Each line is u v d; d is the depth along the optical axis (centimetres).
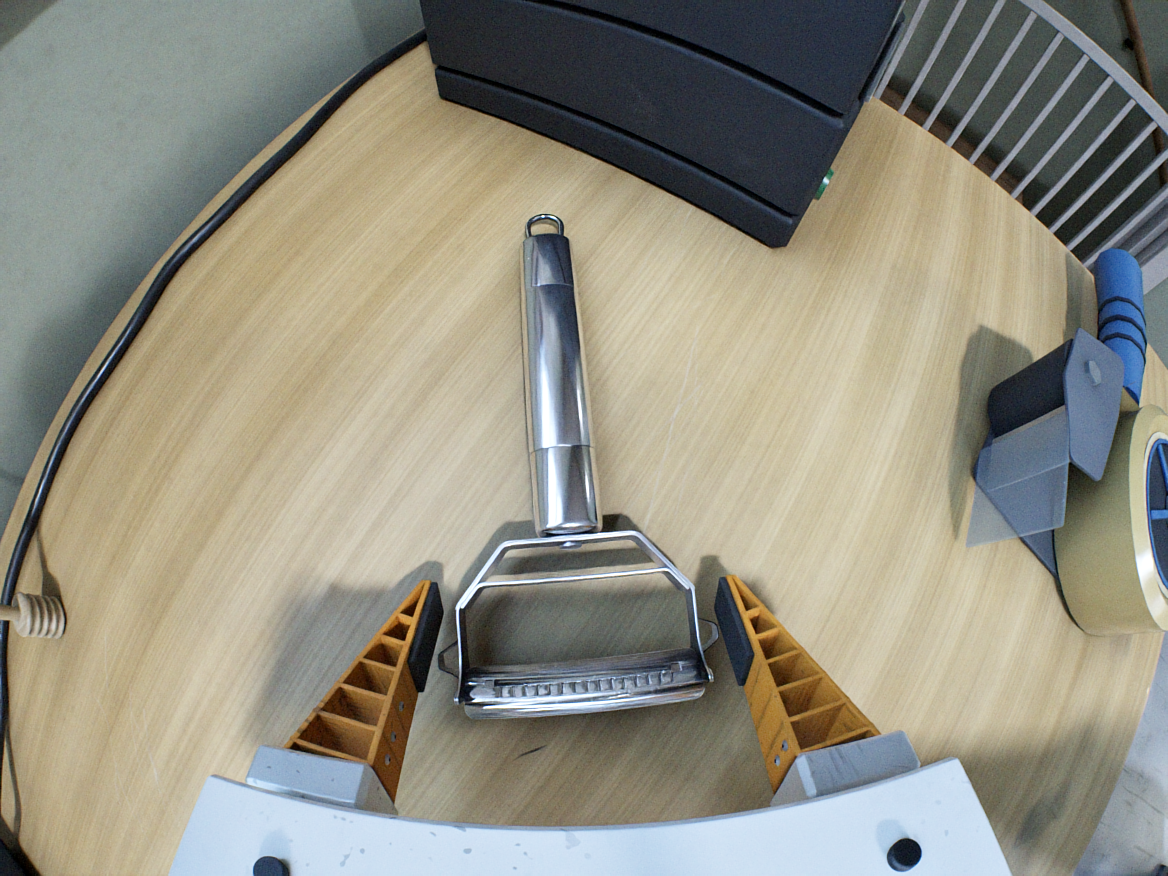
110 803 12.6
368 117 22.6
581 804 14.3
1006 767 13.9
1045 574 16.3
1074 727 14.0
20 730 12.8
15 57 7.1
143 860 11.9
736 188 18.6
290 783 7.9
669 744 14.9
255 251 20.1
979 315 19.8
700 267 19.9
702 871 5.8
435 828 6.5
